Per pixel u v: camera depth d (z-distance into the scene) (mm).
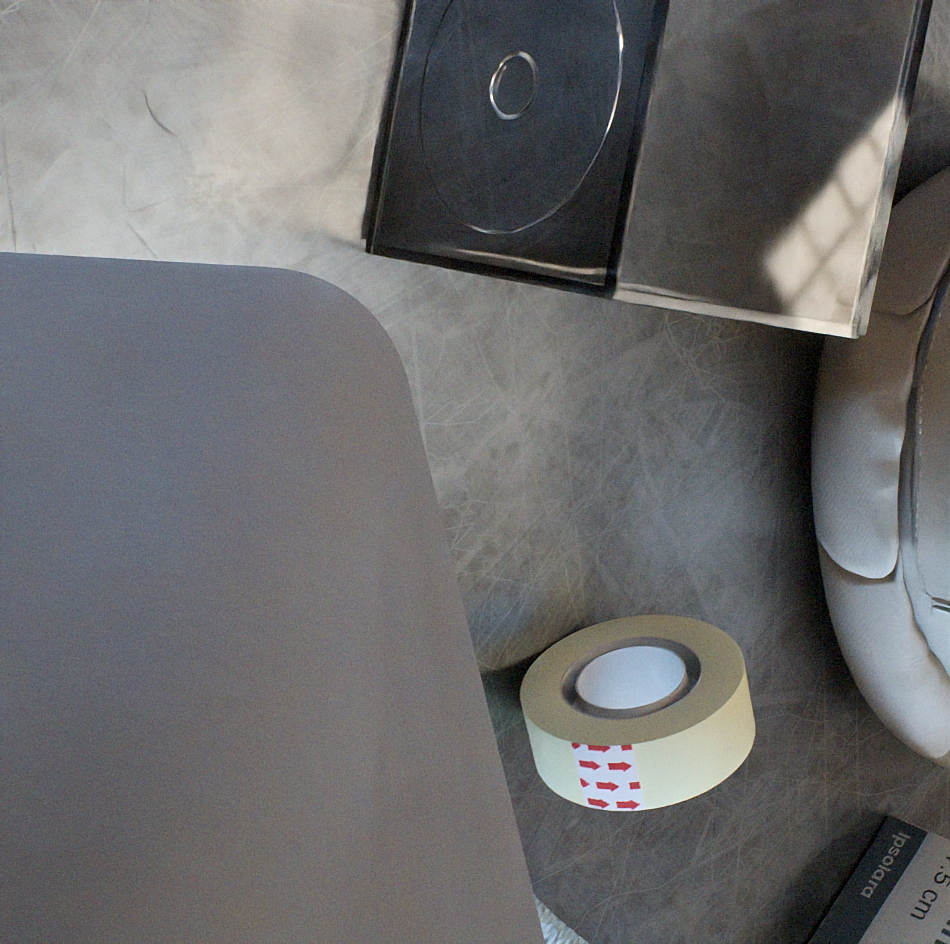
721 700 391
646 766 386
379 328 56
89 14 312
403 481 50
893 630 467
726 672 401
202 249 338
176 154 330
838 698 515
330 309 54
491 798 61
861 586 468
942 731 492
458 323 386
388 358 55
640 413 431
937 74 482
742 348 452
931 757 505
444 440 390
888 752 539
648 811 467
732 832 494
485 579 408
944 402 428
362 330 55
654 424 436
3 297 56
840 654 511
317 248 356
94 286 56
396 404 53
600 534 431
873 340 447
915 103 479
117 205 324
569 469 419
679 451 444
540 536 417
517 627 419
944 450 429
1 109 305
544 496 415
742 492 465
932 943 509
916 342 440
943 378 429
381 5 354
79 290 55
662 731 385
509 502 408
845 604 477
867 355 448
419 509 53
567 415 415
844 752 523
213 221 339
